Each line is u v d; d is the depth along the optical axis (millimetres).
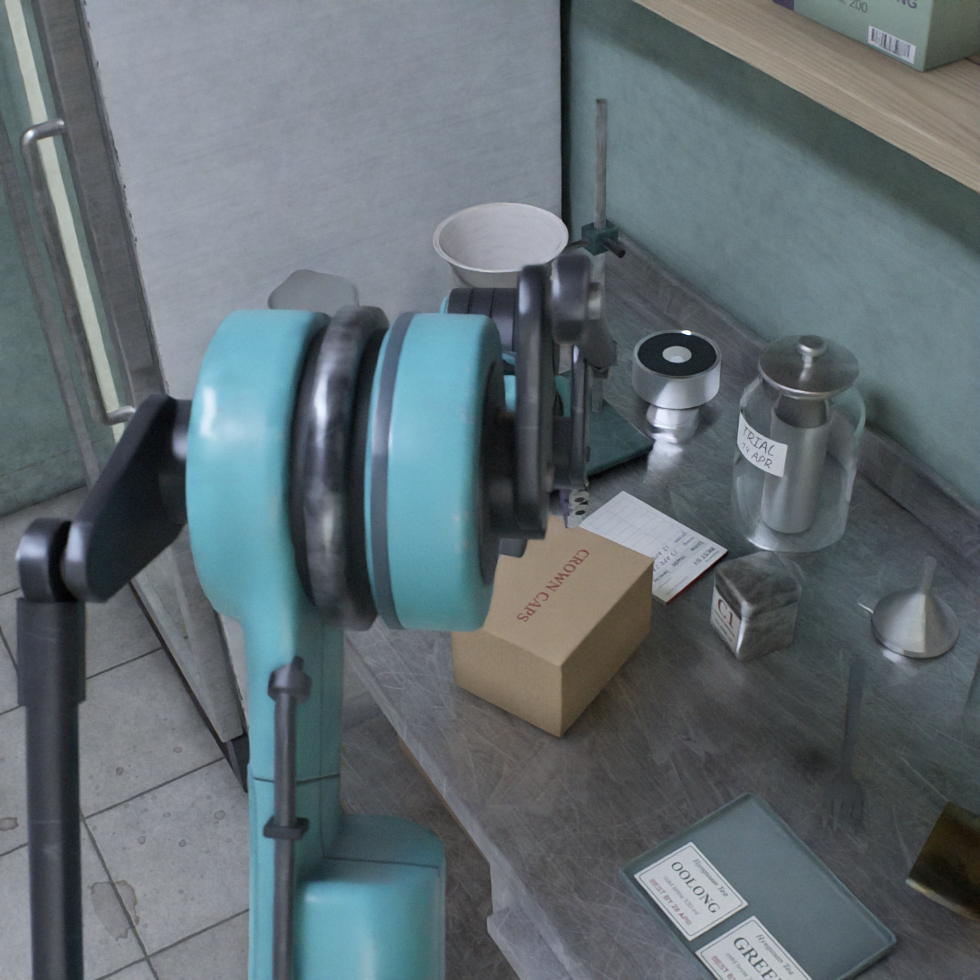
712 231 1637
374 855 455
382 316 440
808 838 1173
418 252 1812
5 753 2381
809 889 1130
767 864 1150
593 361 639
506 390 734
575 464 734
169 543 438
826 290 1490
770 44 1059
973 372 1334
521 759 1248
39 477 2845
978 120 956
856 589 1394
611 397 1644
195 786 2319
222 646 2050
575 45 1746
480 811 1207
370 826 477
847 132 1365
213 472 393
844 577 1407
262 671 414
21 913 2136
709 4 1122
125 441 408
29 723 382
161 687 2488
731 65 1486
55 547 373
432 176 1753
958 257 1294
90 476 2445
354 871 439
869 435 1489
